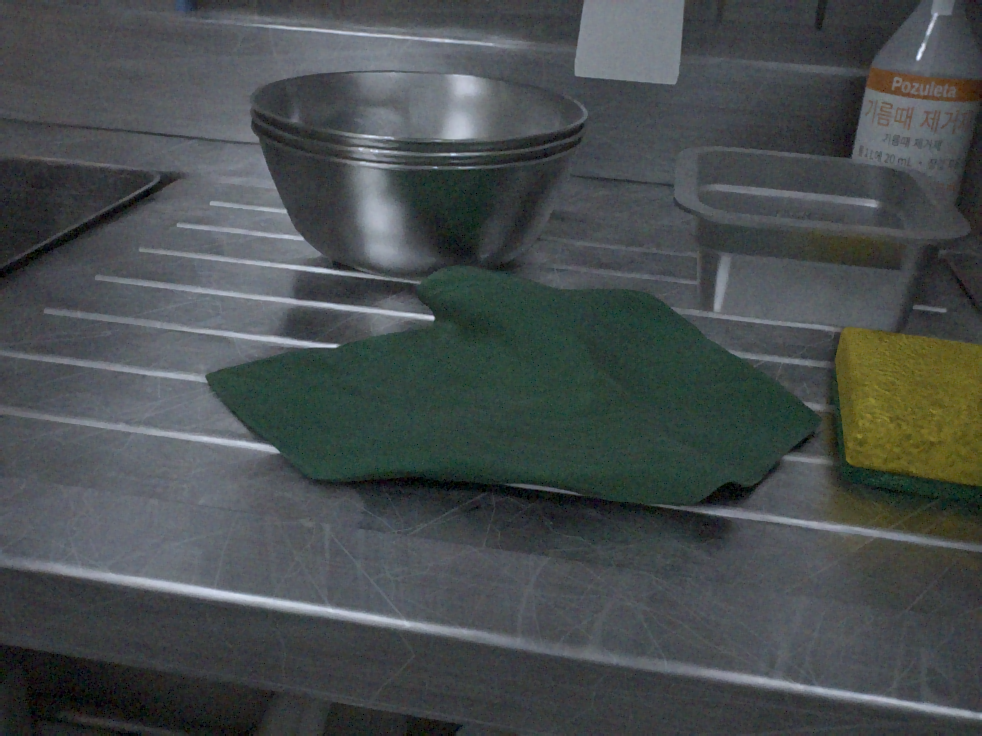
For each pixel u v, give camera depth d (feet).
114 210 2.386
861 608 1.173
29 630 1.208
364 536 1.247
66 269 2.039
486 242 1.980
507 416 1.550
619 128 2.734
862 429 1.422
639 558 1.270
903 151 2.334
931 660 1.099
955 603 1.223
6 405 1.517
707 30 2.669
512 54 2.705
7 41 2.935
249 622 1.143
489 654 1.102
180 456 1.428
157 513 1.267
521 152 1.873
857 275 1.905
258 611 1.135
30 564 1.170
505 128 2.365
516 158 1.886
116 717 3.815
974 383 1.548
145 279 2.014
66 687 4.074
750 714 1.074
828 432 1.594
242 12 2.861
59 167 2.691
